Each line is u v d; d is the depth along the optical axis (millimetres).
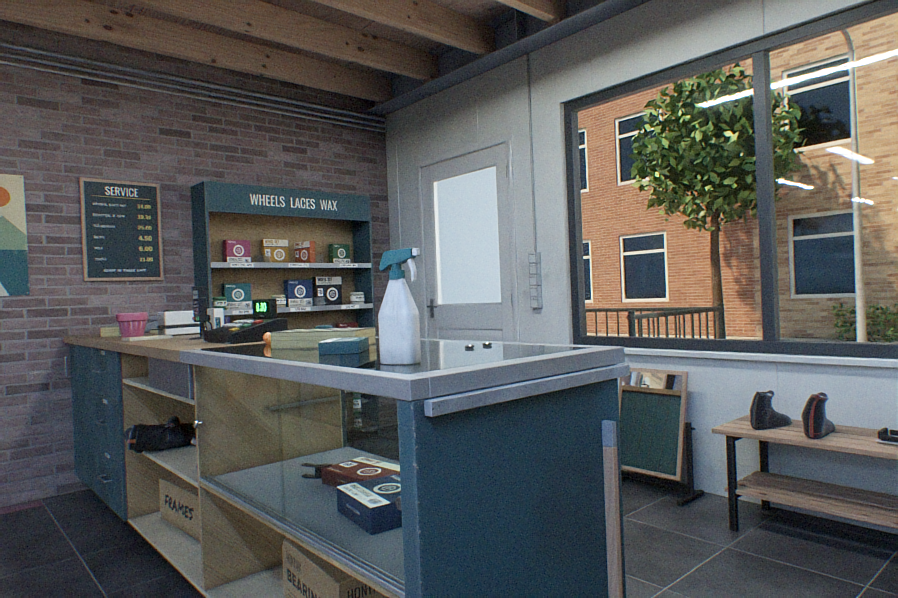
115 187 3856
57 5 3460
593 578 1427
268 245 4446
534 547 1292
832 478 2770
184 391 2123
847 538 2571
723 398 3134
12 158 3525
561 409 1363
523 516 1272
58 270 3659
